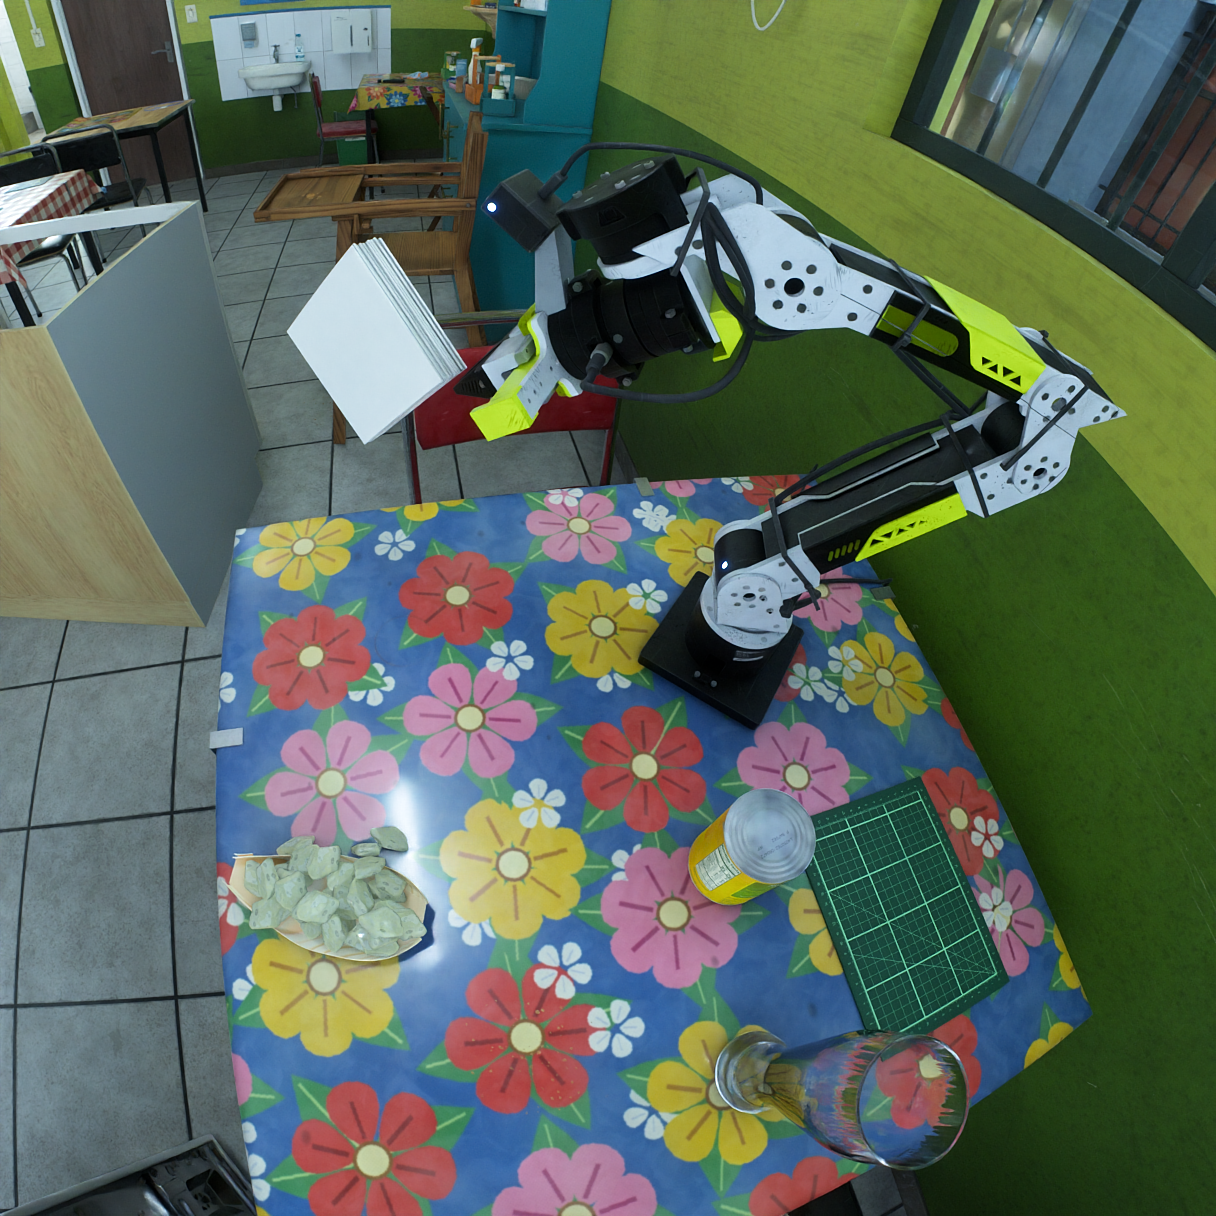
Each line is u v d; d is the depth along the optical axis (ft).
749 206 0.852
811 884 1.677
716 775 1.853
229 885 1.345
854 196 2.434
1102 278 1.449
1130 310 1.391
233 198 10.498
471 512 2.336
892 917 1.636
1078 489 1.740
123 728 3.877
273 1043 1.208
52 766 3.564
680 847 1.703
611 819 1.725
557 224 1.014
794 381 3.275
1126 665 1.642
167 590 4.072
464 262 4.880
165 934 3.147
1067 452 1.170
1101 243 1.528
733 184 0.990
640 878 1.634
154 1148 2.370
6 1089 2.275
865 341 2.646
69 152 5.888
